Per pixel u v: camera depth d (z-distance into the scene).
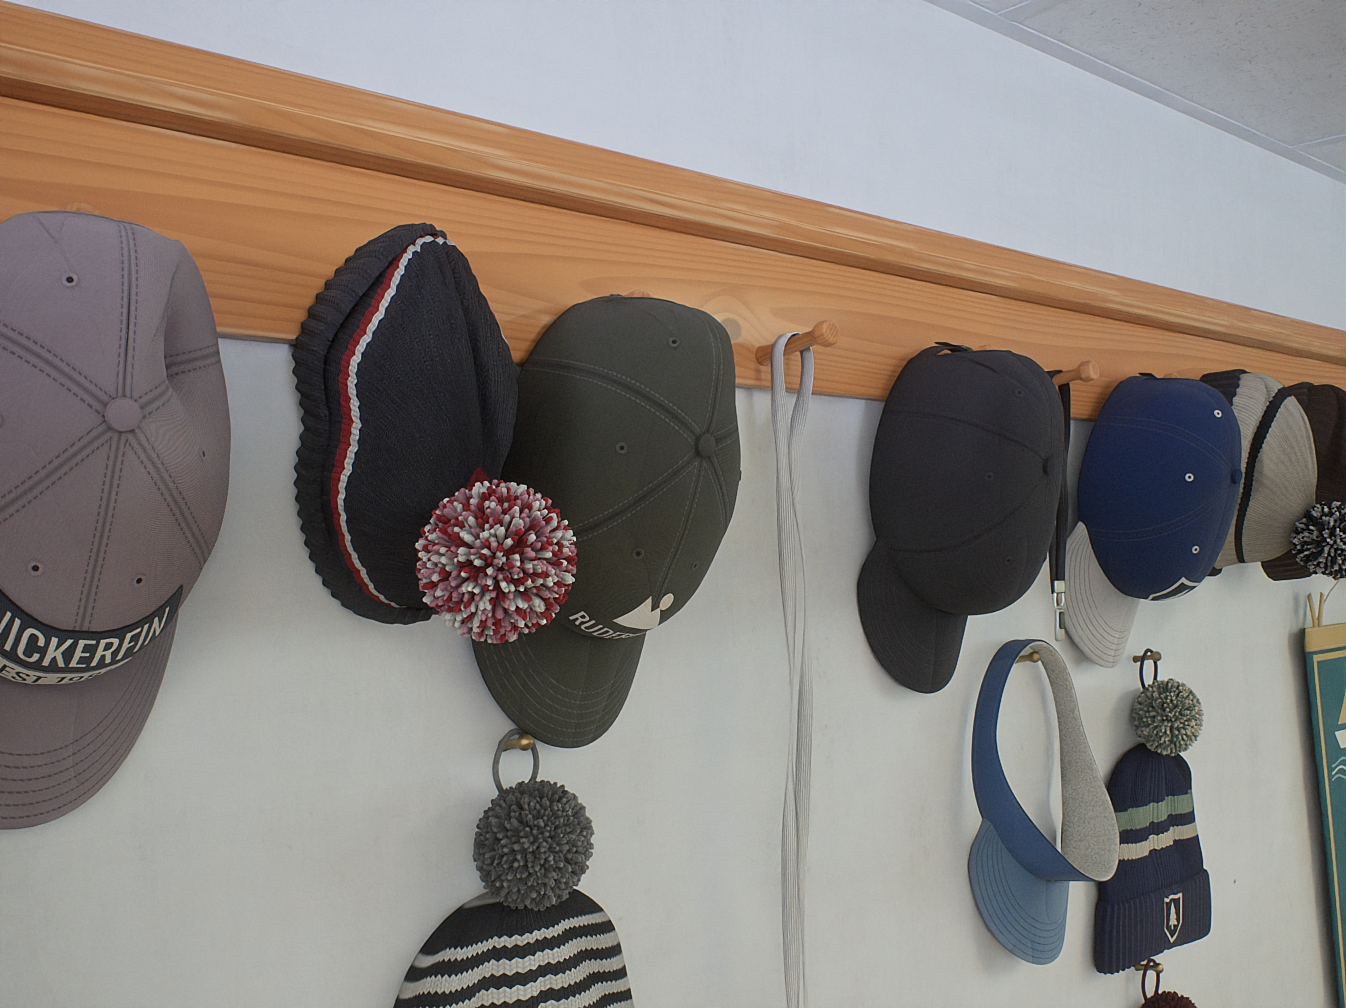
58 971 0.617
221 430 0.590
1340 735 1.591
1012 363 0.958
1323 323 1.627
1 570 0.518
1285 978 1.513
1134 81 1.288
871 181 1.037
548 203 0.795
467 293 0.636
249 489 0.686
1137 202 1.321
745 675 0.930
